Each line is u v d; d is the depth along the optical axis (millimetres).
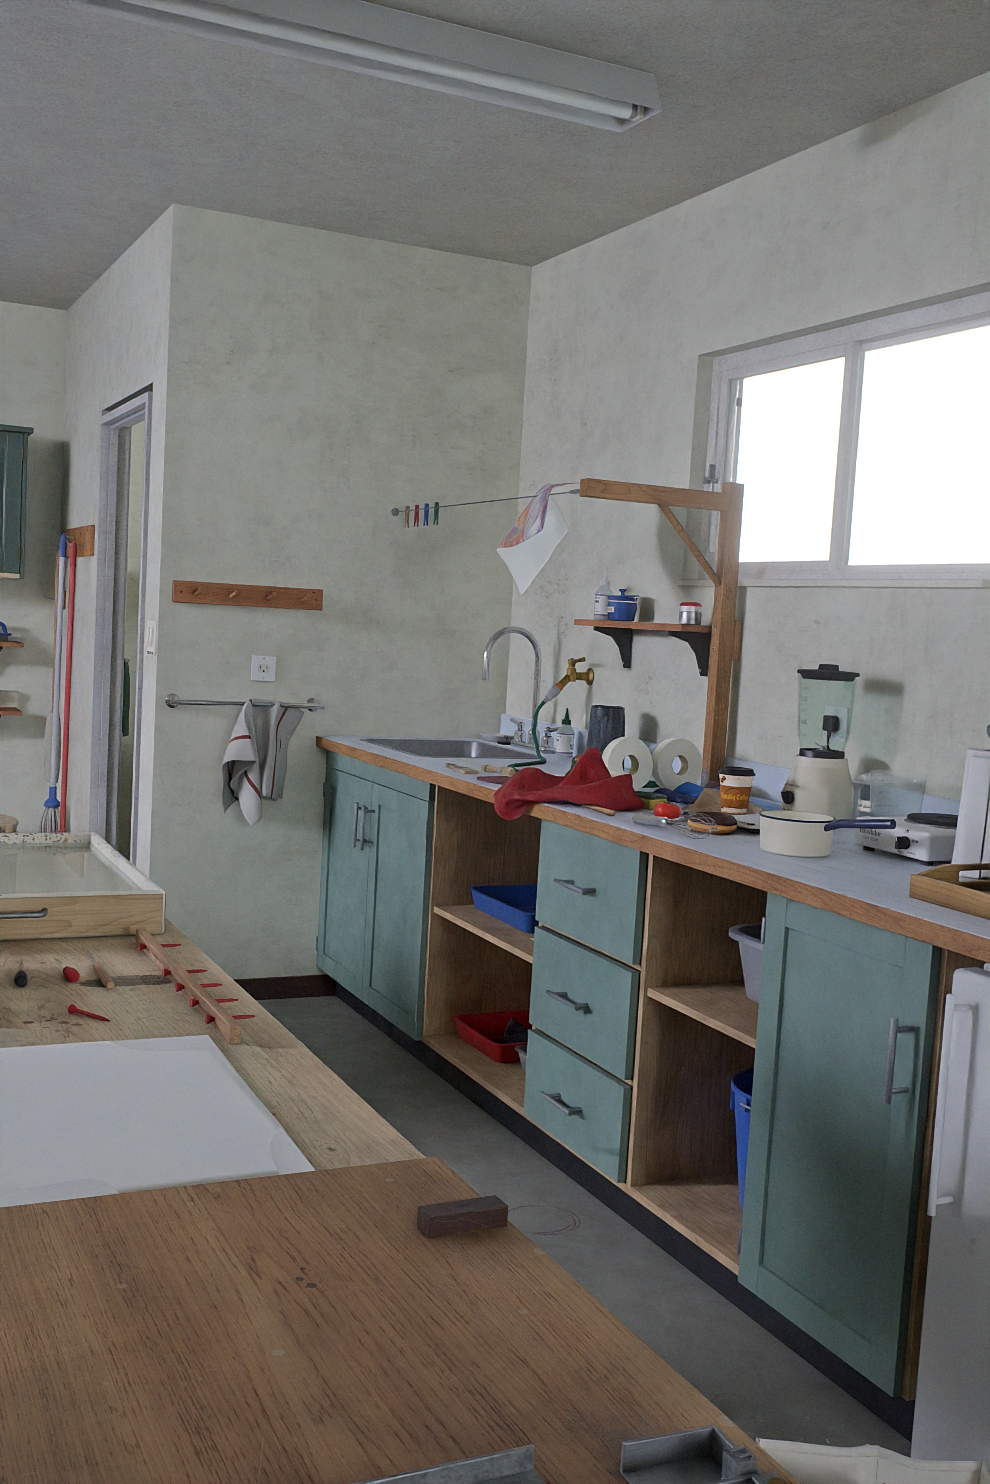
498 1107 3849
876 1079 2415
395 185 4187
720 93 3327
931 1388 2246
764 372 3921
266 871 4879
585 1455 778
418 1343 887
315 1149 1250
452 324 4949
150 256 4797
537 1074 3498
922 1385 2264
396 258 4838
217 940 4833
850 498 3645
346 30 2889
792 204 3722
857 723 3471
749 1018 2904
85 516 5837
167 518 4609
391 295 4845
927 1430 2253
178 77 3425
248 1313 912
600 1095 3224
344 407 4818
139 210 4616
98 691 5600
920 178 3296
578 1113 3313
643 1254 3089
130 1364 843
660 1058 3143
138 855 4860
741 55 3102
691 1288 2942
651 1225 3158
